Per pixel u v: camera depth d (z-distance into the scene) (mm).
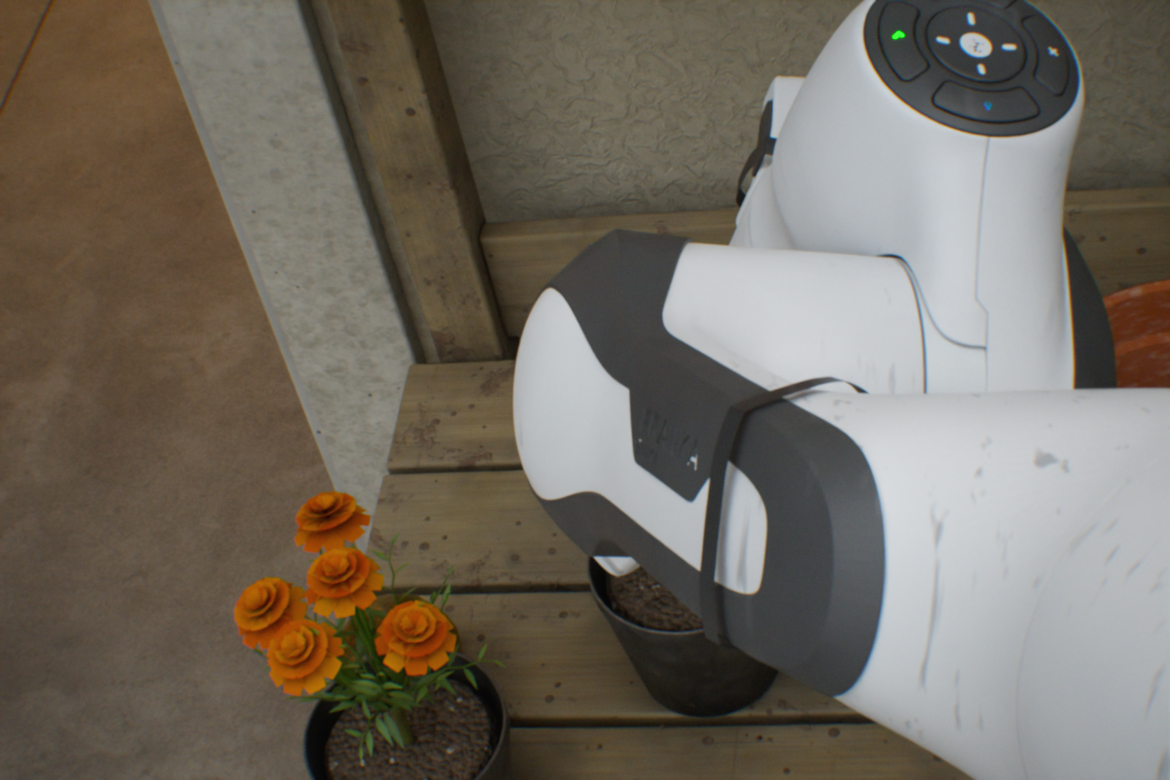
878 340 663
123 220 3074
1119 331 1223
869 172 689
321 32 1423
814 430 521
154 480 2710
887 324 667
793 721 1266
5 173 3203
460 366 1504
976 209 667
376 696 1130
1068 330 682
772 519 519
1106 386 690
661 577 595
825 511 501
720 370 581
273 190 1498
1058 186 681
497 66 1428
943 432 500
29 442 2797
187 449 2737
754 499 531
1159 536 420
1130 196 1371
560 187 1497
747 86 1417
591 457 641
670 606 1216
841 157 696
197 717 2443
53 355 2904
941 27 681
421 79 1340
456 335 1495
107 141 3209
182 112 3223
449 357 1511
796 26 1378
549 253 1452
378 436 1666
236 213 1550
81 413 2817
